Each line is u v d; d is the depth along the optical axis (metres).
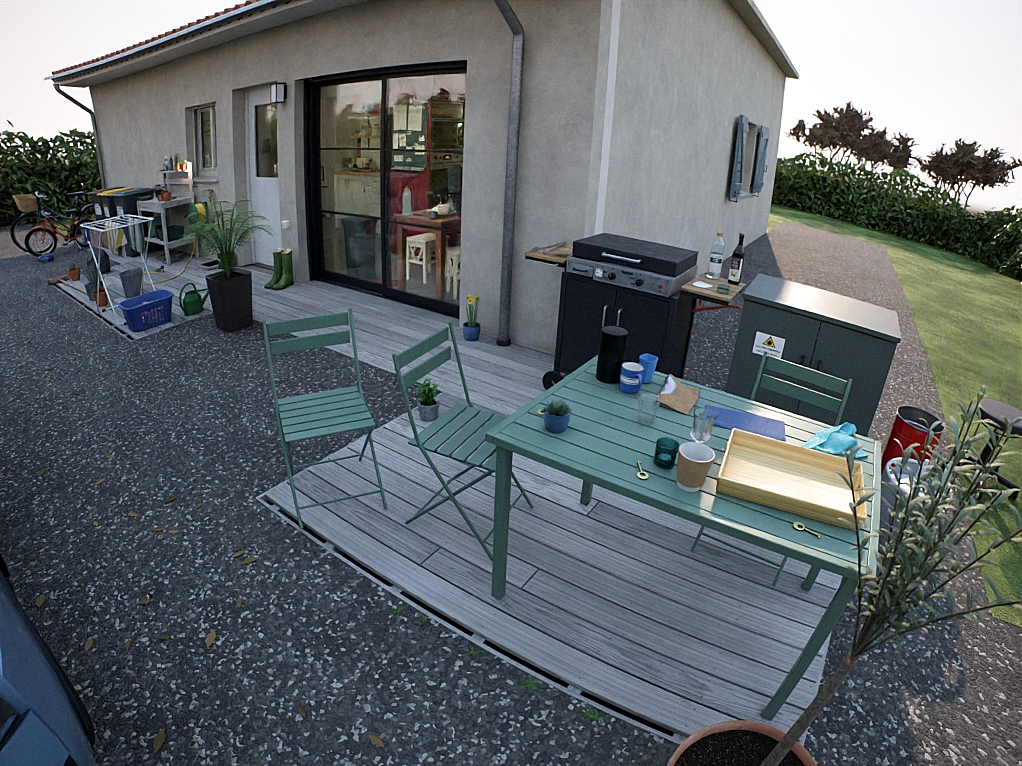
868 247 11.517
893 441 2.597
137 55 5.369
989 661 1.657
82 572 1.829
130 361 3.685
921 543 0.687
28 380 3.284
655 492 1.481
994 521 2.446
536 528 2.420
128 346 3.939
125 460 2.570
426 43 3.726
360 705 1.559
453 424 2.298
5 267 6.412
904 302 6.911
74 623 1.607
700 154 5.469
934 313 6.589
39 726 0.761
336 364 3.823
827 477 1.555
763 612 1.985
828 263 8.716
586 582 2.137
